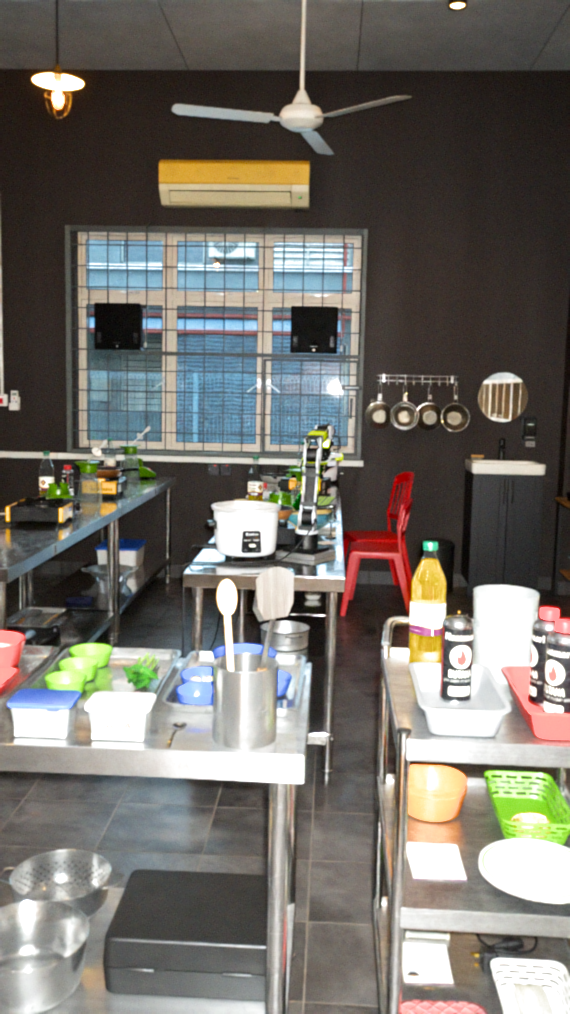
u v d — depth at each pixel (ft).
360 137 22.379
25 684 6.953
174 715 6.360
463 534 23.219
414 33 19.841
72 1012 6.325
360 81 22.226
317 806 10.977
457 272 22.630
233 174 21.944
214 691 5.866
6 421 23.704
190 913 6.787
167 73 22.455
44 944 6.941
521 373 22.834
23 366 23.509
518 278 22.566
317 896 9.039
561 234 22.387
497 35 19.873
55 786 11.380
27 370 23.516
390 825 6.858
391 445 23.225
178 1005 6.415
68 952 6.870
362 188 22.519
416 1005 6.435
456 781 7.201
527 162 22.233
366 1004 7.480
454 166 22.338
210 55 21.390
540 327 22.676
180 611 20.333
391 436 23.198
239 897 7.011
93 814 10.660
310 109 16.228
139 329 22.652
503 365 22.835
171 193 22.239
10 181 22.973
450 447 23.148
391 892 5.824
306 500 12.724
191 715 6.366
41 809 10.762
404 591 20.110
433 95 22.171
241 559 12.188
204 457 23.431
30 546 12.836
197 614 11.376
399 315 22.831
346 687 15.377
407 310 22.805
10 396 23.620
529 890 5.865
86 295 23.481
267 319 23.298
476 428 23.056
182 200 22.358
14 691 6.713
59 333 23.357
